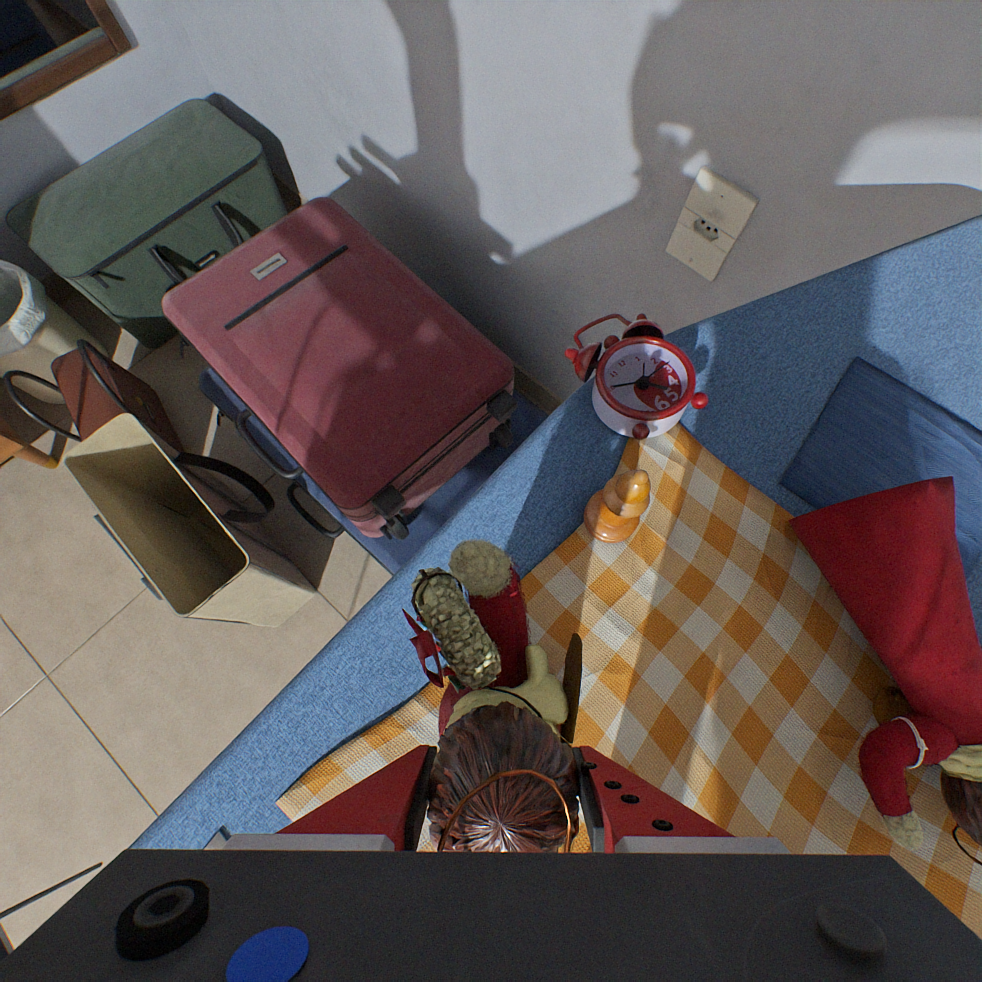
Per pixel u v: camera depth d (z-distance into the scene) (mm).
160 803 984
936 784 250
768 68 469
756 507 294
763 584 280
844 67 432
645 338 301
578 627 270
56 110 1100
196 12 1089
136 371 1285
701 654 268
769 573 282
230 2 977
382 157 999
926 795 249
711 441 308
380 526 834
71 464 839
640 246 719
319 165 1201
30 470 1194
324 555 1146
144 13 1105
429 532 911
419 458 746
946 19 374
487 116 741
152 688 1049
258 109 1210
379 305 800
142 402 1103
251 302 809
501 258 968
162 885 57
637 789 104
